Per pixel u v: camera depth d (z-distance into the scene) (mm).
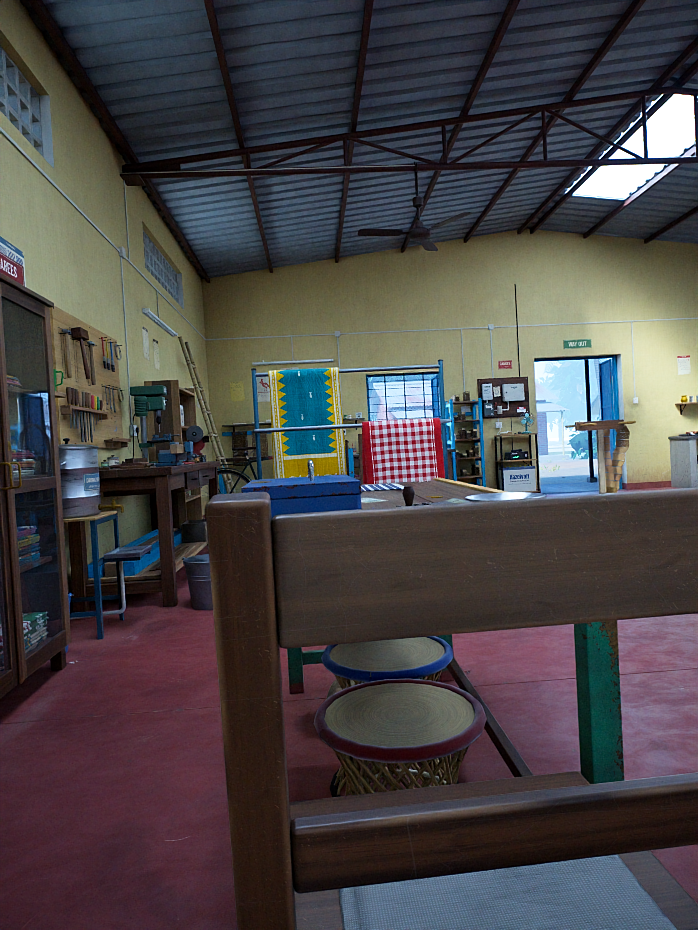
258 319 9299
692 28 4937
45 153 3860
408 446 3287
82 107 4447
